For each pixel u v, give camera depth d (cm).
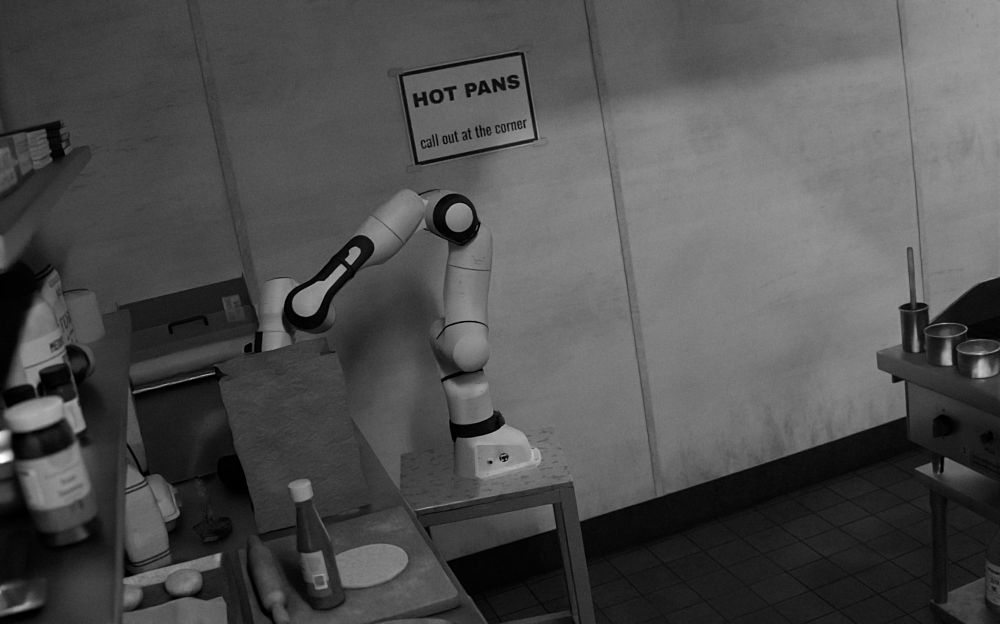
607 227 367.0
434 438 363.5
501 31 343.0
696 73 365.7
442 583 197.4
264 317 256.6
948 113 400.0
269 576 200.3
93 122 311.8
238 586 214.0
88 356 192.7
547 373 371.0
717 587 354.9
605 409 380.3
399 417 358.4
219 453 279.5
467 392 274.0
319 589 192.8
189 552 233.1
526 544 381.3
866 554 356.2
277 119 327.9
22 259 195.3
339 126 333.9
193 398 290.8
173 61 315.3
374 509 240.1
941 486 276.7
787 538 377.5
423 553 210.3
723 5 363.7
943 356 254.2
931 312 415.3
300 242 337.4
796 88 378.2
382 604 193.3
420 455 299.2
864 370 410.7
